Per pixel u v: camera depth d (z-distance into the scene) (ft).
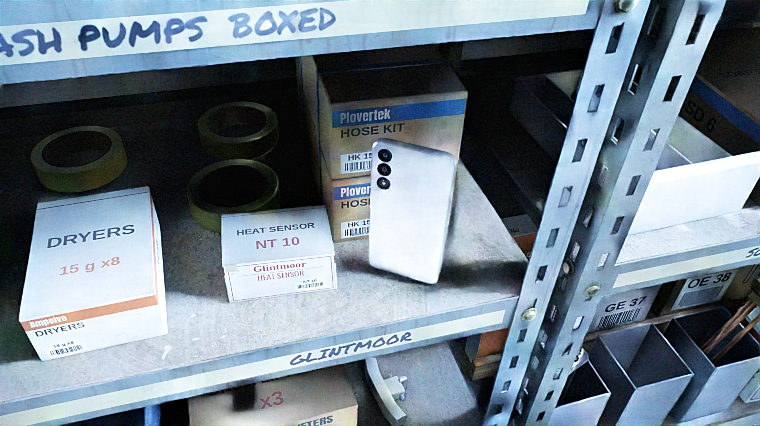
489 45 3.076
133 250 1.851
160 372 1.757
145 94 2.732
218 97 2.842
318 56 2.039
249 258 1.868
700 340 3.673
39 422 1.747
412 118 1.902
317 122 2.089
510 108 2.790
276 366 1.891
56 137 2.482
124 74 2.646
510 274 2.100
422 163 1.739
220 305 1.948
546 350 2.360
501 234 2.258
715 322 3.557
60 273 1.767
